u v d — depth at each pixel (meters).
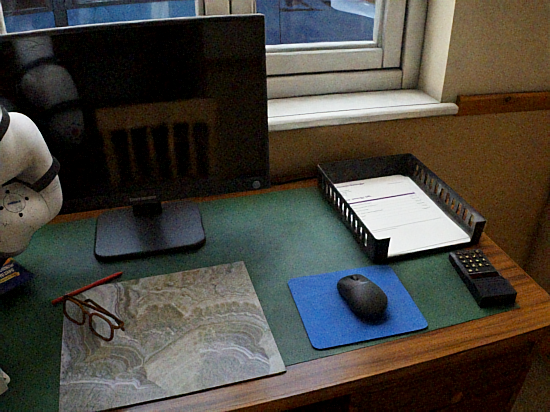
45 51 0.780
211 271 0.933
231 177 0.985
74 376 0.716
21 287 0.880
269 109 1.222
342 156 1.305
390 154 1.349
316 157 1.282
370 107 1.254
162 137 0.908
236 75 0.893
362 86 1.345
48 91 0.811
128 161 0.911
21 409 0.664
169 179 0.951
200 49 0.853
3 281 0.835
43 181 0.681
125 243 0.981
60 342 0.774
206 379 0.724
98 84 0.831
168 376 0.726
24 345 0.764
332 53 1.279
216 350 0.772
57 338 0.781
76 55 0.798
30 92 0.803
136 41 0.816
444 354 0.780
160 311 0.840
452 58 1.246
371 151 1.324
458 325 0.835
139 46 0.821
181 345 0.778
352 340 0.797
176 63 0.853
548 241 1.682
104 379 0.715
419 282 0.926
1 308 0.832
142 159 0.917
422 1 1.260
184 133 0.917
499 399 1.005
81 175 0.897
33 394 0.687
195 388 0.710
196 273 0.927
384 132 1.304
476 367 0.895
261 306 0.863
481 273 0.922
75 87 0.822
